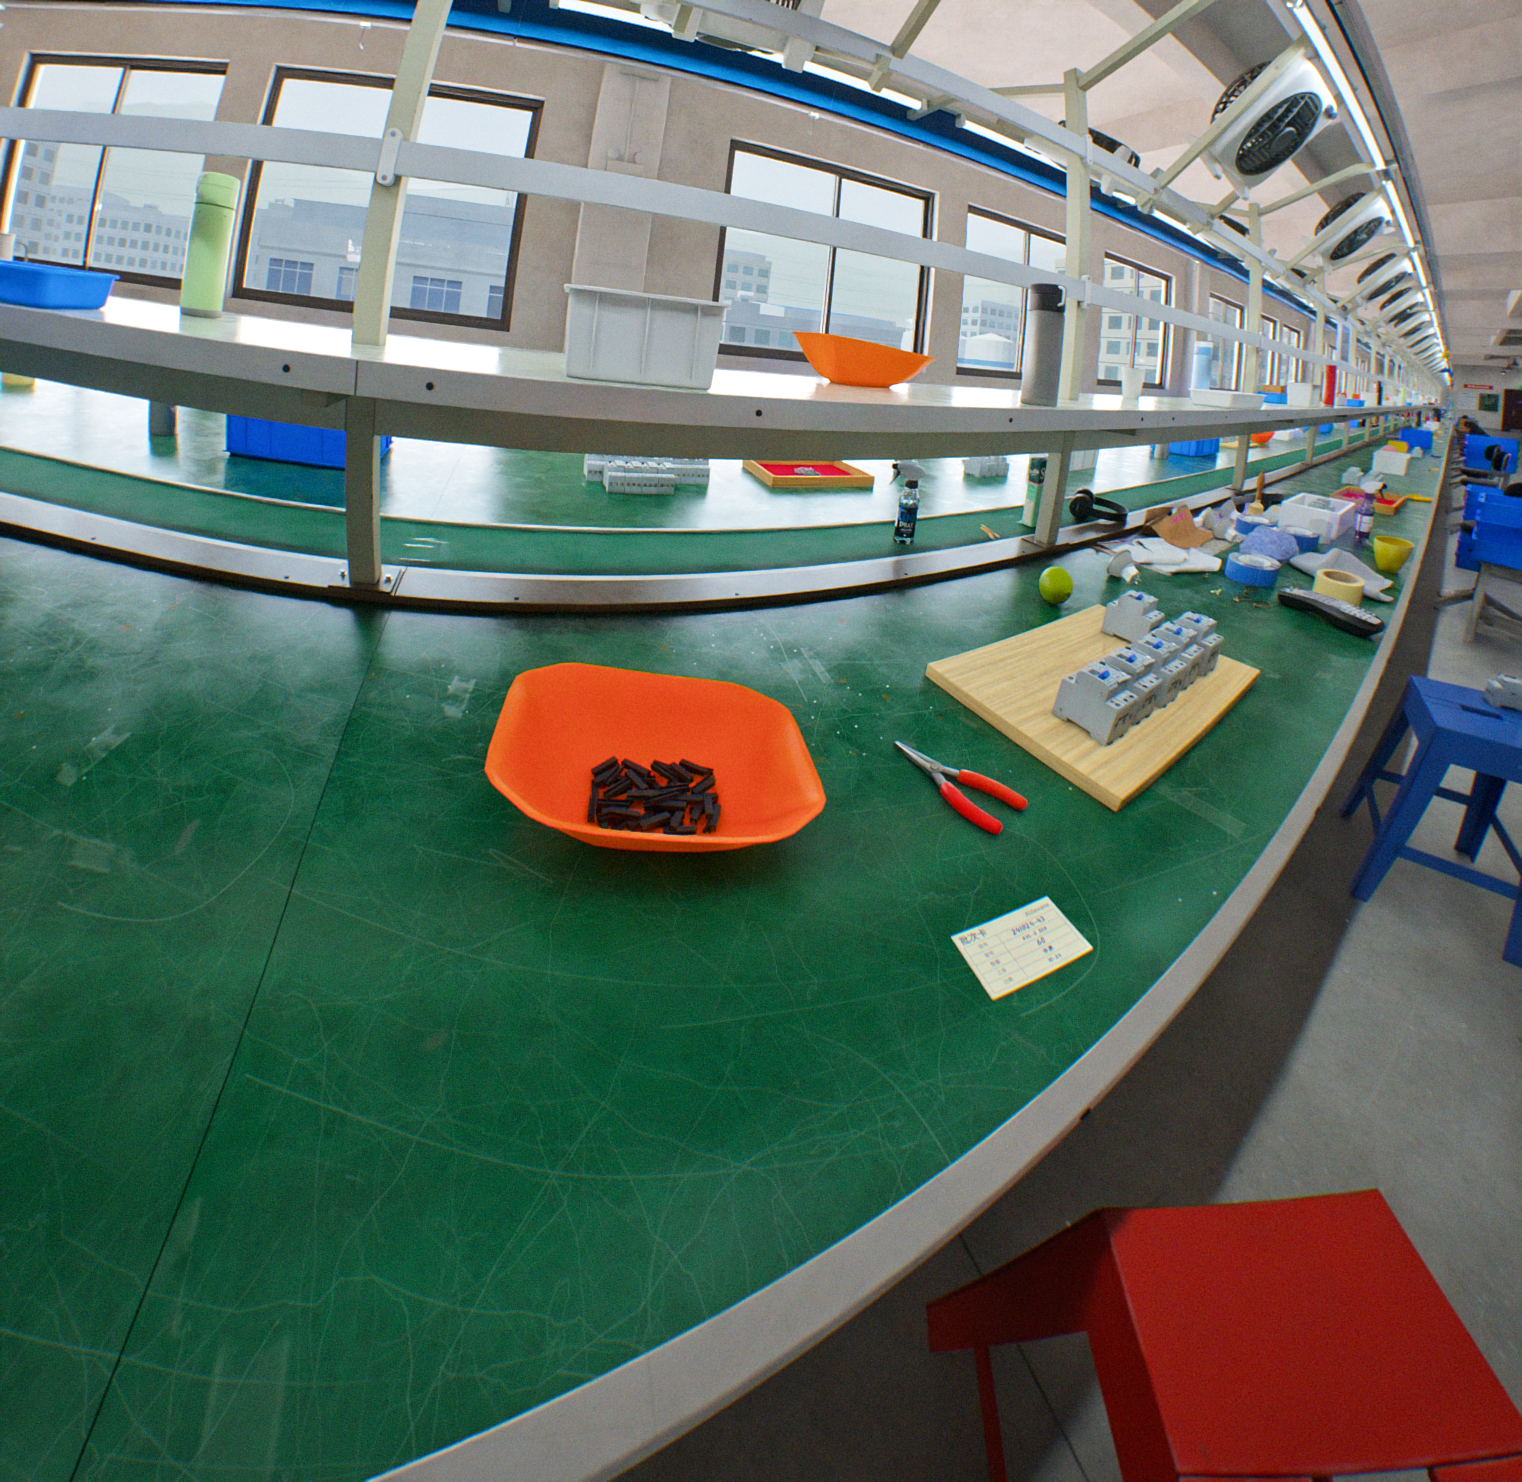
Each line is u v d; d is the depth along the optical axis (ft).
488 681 1.622
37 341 0.995
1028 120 3.363
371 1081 0.338
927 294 17.125
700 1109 0.407
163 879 0.490
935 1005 0.597
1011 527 4.093
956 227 17.296
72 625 0.972
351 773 1.009
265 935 0.494
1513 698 1.465
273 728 1.042
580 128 12.893
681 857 1.017
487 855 0.899
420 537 2.686
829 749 1.511
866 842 1.096
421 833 0.902
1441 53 5.876
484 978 0.581
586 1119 0.369
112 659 0.950
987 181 17.882
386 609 1.895
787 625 2.391
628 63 4.641
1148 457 7.776
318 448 3.352
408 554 2.448
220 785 0.773
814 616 2.502
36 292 1.060
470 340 11.987
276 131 1.794
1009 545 3.545
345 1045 0.375
